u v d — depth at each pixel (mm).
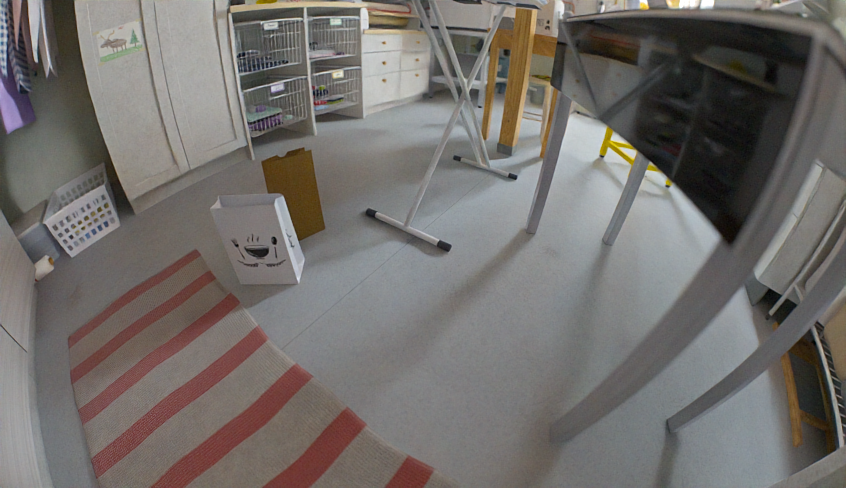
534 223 1061
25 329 403
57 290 686
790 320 229
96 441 351
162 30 848
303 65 1634
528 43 1291
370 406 583
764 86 113
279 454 470
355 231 1075
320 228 1064
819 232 431
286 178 883
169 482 356
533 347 706
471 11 2166
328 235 1052
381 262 951
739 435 385
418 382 634
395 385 627
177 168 1224
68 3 548
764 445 323
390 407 583
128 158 980
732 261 182
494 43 1508
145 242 976
